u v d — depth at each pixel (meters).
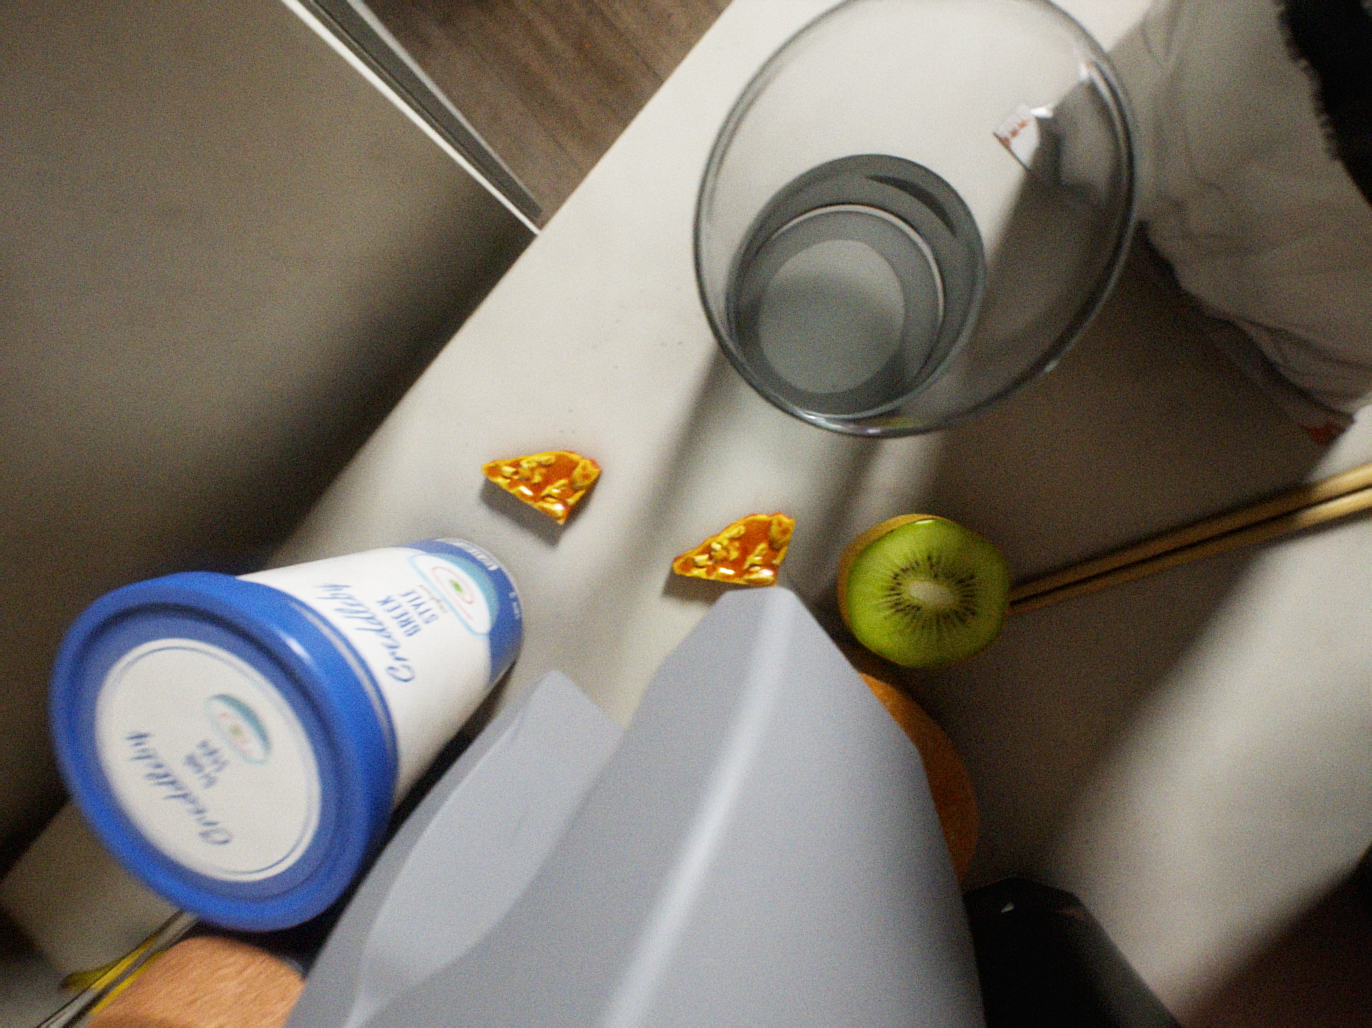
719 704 0.075
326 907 0.126
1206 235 0.136
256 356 0.181
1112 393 0.172
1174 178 0.131
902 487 0.189
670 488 0.205
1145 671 0.185
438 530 0.228
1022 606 0.185
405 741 0.137
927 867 0.090
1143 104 0.128
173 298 0.145
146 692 0.126
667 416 0.200
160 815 0.133
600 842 0.065
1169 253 0.148
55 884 0.322
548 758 0.124
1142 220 0.148
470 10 0.875
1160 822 0.193
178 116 0.114
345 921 0.093
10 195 0.105
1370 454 0.162
